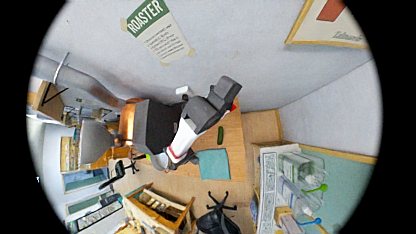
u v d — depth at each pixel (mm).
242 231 864
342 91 228
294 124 756
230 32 167
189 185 1386
